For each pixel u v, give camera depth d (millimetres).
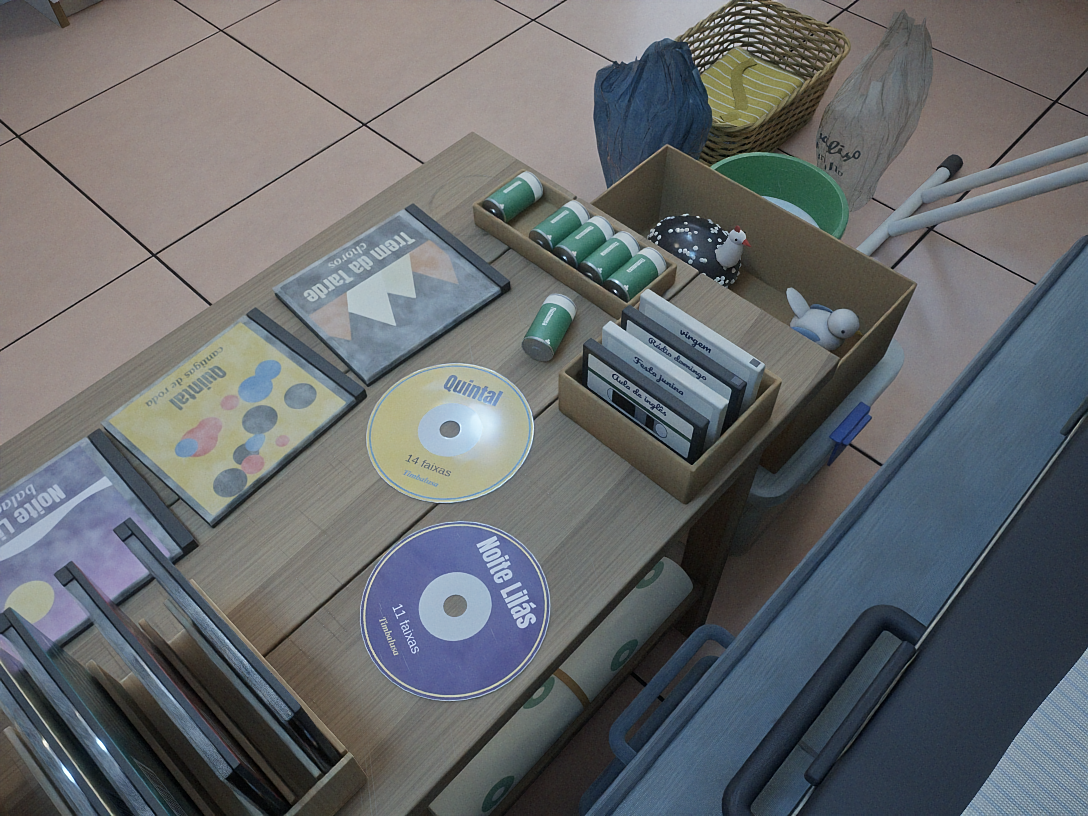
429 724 534
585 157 1549
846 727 485
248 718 530
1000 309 1338
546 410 662
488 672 550
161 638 524
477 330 707
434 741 528
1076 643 482
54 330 1347
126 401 673
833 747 479
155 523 610
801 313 999
